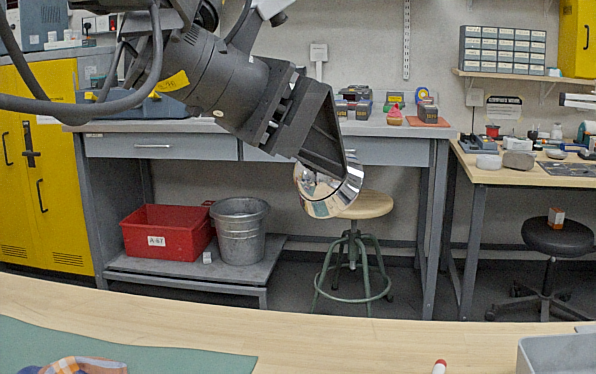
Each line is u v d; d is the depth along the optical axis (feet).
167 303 2.087
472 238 5.512
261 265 7.173
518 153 5.313
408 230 8.223
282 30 7.582
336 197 1.457
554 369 1.495
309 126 1.247
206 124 5.822
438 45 7.239
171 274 6.917
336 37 7.476
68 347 1.703
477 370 1.595
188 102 1.218
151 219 8.172
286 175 8.301
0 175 7.239
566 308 6.165
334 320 1.963
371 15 7.281
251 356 1.712
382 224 8.270
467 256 5.633
